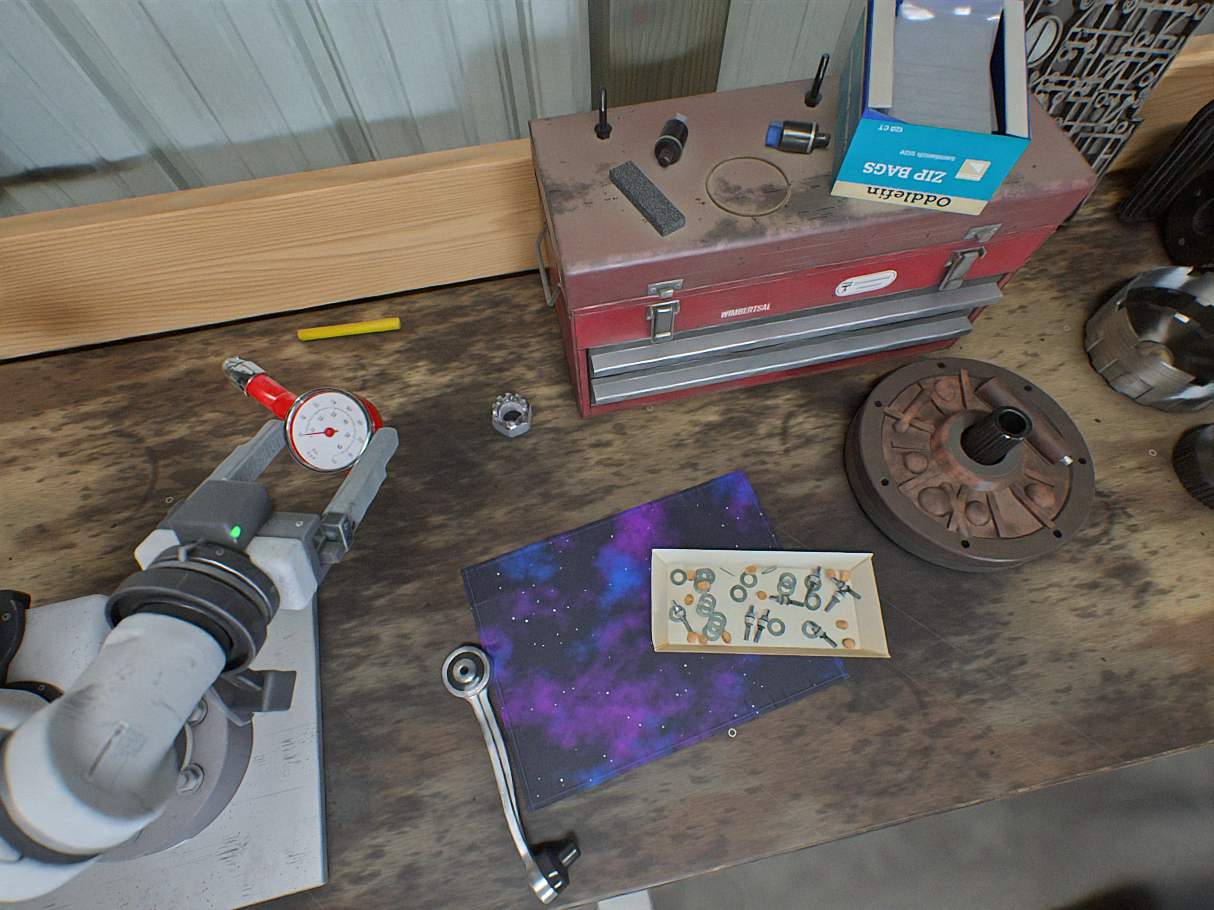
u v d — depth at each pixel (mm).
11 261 684
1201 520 712
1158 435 759
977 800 594
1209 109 756
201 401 792
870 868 1341
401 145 801
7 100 658
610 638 660
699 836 583
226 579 290
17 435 773
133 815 224
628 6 613
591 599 678
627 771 605
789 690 636
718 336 663
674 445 759
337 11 648
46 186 753
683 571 688
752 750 614
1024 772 603
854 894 1321
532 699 634
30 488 742
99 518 725
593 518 719
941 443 669
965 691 635
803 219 548
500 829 587
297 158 790
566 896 564
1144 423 766
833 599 668
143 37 633
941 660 649
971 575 687
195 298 787
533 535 711
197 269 747
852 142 511
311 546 330
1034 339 821
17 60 628
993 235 611
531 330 835
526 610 673
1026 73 505
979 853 1350
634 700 633
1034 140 589
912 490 665
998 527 641
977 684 638
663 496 730
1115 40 702
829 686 639
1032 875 1333
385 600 681
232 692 612
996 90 554
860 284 637
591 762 609
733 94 621
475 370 808
